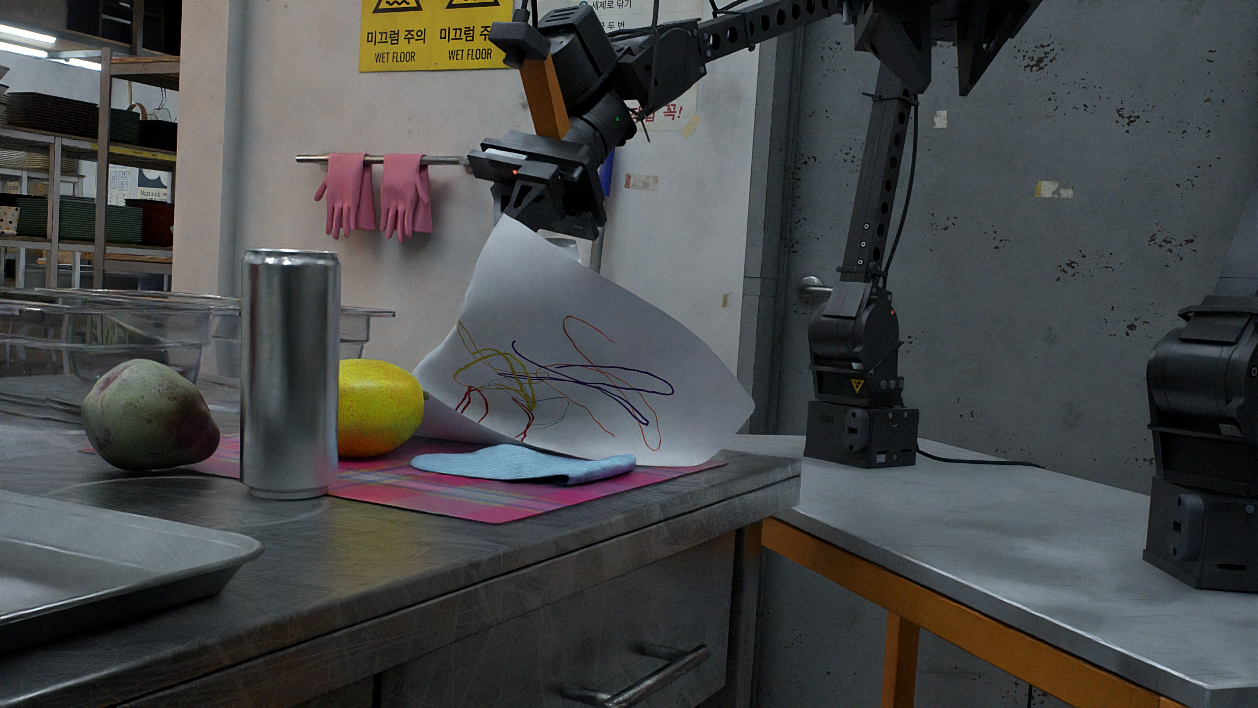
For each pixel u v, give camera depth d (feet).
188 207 9.428
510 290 3.106
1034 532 3.389
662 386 3.159
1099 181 6.891
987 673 7.258
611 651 2.655
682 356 3.076
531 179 3.186
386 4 8.690
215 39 9.246
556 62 3.255
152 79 11.109
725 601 3.235
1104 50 6.859
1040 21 7.011
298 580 1.759
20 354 15.175
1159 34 6.727
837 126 7.580
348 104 8.886
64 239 15.780
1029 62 7.046
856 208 4.575
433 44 8.503
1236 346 2.759
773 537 3.662
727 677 3.336
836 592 7.672
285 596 1.671
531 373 3.283
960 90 2.166
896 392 4.623
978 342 7.225
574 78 3.293
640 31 3.423
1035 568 2.919
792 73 7.629
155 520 1.811
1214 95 6.611
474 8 8.337
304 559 1.886
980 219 7.198
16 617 1.305
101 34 16.670
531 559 2.124
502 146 3.287
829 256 7.628
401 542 2.046
